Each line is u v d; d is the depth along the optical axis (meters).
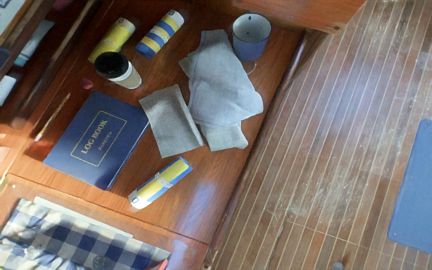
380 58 1.449
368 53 1.457
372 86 1.413
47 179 0.496
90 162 0.486
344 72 1.433
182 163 0.457
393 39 1.475
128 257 0.461
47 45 0.560
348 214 1.266
